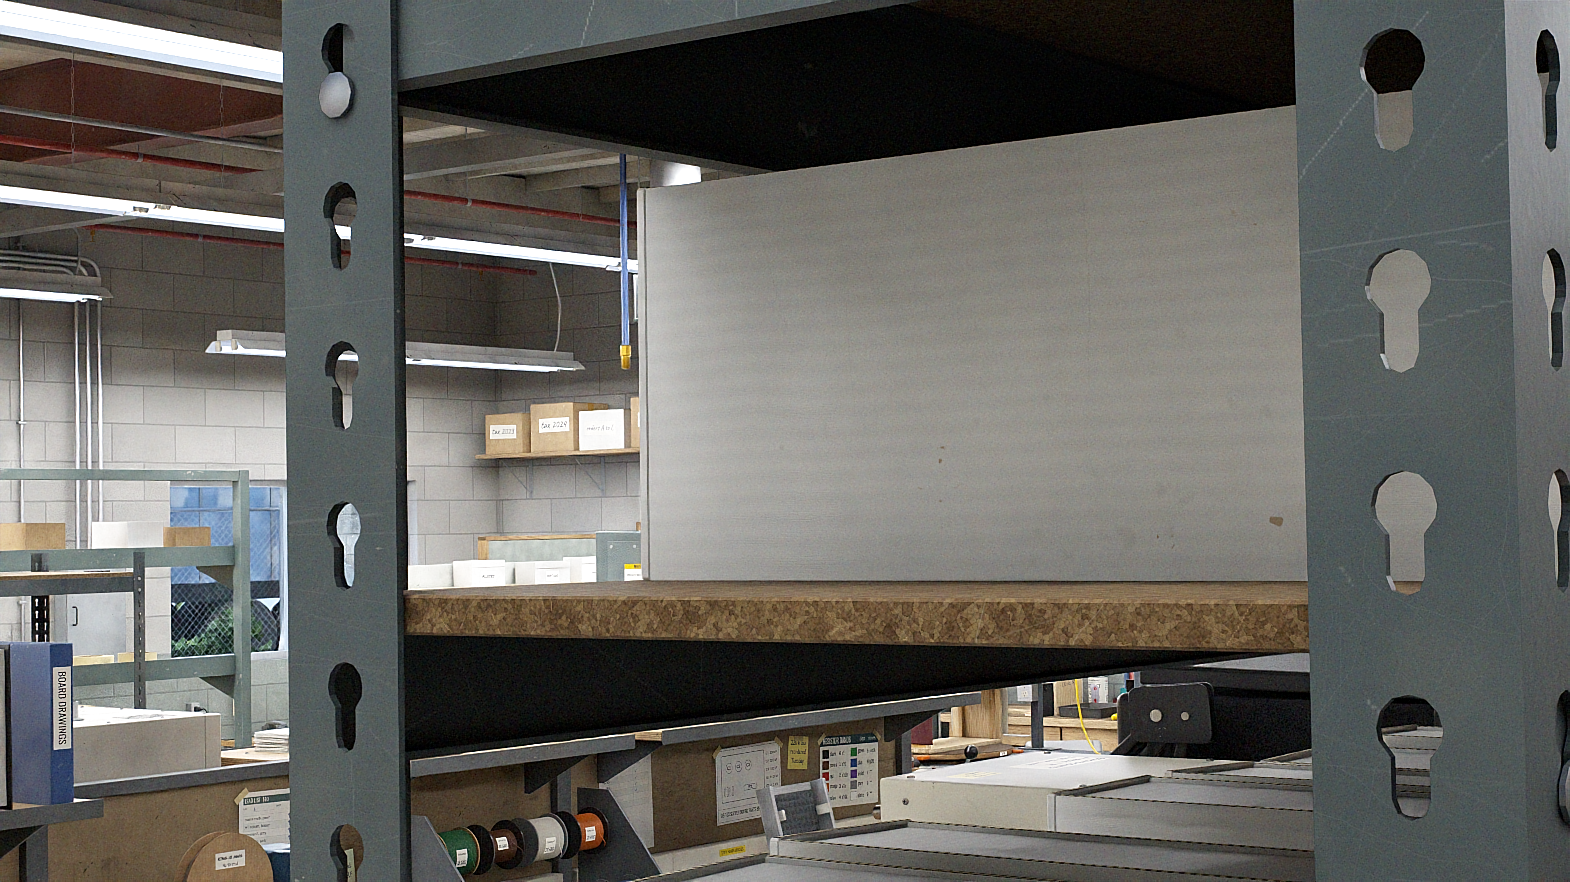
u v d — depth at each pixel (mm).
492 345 14790
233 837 4554
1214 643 435
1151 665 894
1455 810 404
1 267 12025
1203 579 568
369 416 565
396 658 558
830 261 636
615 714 668
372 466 564
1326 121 420
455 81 568
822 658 746
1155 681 1868
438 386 14410
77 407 12283
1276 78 913
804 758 6661
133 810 4869
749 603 499
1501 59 401
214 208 8090
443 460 14422
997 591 509
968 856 674
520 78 647
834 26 763
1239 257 564
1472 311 403
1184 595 462
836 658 752
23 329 12115
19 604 12040
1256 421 561
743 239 654
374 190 566
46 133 9956
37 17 5192
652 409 672
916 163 620
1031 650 844
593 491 14324
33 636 7662
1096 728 11460
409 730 606
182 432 12883
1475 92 404
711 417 659
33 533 7970
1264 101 963
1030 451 598
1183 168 574
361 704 565
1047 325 595
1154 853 694
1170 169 576
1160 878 637
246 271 13270
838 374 634
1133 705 1773
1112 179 585
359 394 568
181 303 12907
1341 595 417
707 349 661
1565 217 421
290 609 581
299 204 582
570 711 654
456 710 619
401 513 561
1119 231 584
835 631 486
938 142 808
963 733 10310
